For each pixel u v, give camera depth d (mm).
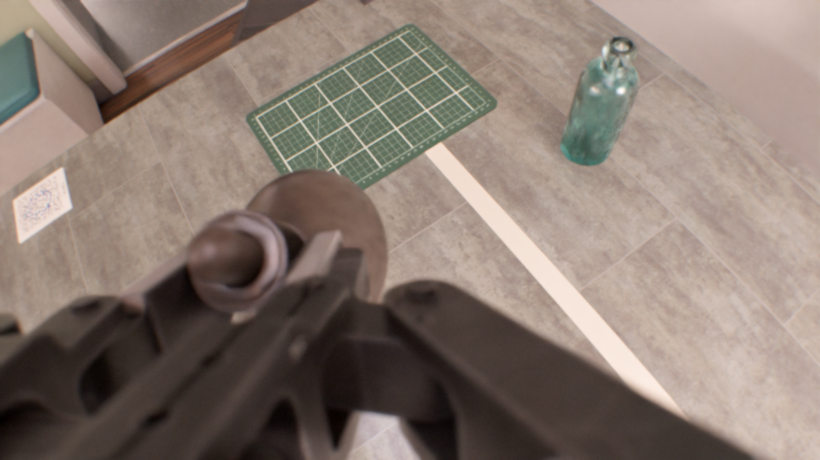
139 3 2027
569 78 608
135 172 634
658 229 501
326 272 93
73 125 1322
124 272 564
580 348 458
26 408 52
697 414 415
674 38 790
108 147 665
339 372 70
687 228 497
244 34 1036
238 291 96
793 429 394
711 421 411
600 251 499
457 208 544
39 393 52
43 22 1395
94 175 644
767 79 672
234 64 703
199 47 1805
